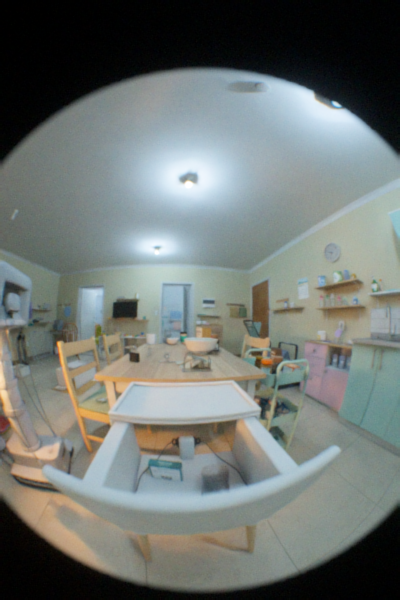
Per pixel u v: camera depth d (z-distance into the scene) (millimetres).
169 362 880
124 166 785
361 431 643
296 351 1961
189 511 54
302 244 2065
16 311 350
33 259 1878
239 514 71
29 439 290
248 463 281
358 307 1145
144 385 516
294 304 2492
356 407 773
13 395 294
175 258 3521
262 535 193
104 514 52
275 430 1011
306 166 645
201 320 4100
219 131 482
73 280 3492
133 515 51
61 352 648
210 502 61
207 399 444
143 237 2403
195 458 365
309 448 776
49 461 304
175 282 4009
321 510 207
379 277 823
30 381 1319
